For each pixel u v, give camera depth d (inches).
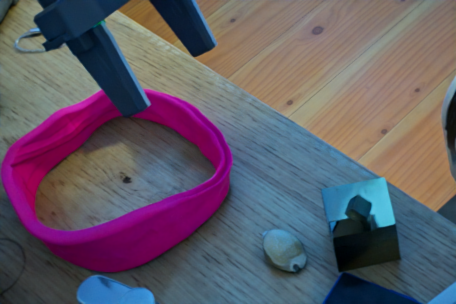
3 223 27.58
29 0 34.90
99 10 20.54
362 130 71.05
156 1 23.80
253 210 25.95
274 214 25.70
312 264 24.34
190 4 23.39
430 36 76.35
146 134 28.81
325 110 73.25
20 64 32.43
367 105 72.67
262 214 25.79
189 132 27.78
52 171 28.59
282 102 74.81
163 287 24.84
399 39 76.87
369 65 75.56
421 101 71.76
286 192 26.13
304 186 26.14
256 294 24.08
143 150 28.38
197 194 25.16
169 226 25.04
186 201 24.98
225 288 24.41
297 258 24.13
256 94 76.03
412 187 66.44
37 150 27.59
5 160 26.71
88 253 24.80
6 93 31.54
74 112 28.18
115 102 21.98
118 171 28.01
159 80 30.33
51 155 28.37
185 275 24.95
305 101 74.36
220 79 29.76
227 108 28.82
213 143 26.41
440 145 68.46
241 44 80.50
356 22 79.35
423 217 24.57
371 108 72.37
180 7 23.47
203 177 27.15
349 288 23.10
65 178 28.28
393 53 75.91
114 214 26.91
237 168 27.10
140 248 24.95
